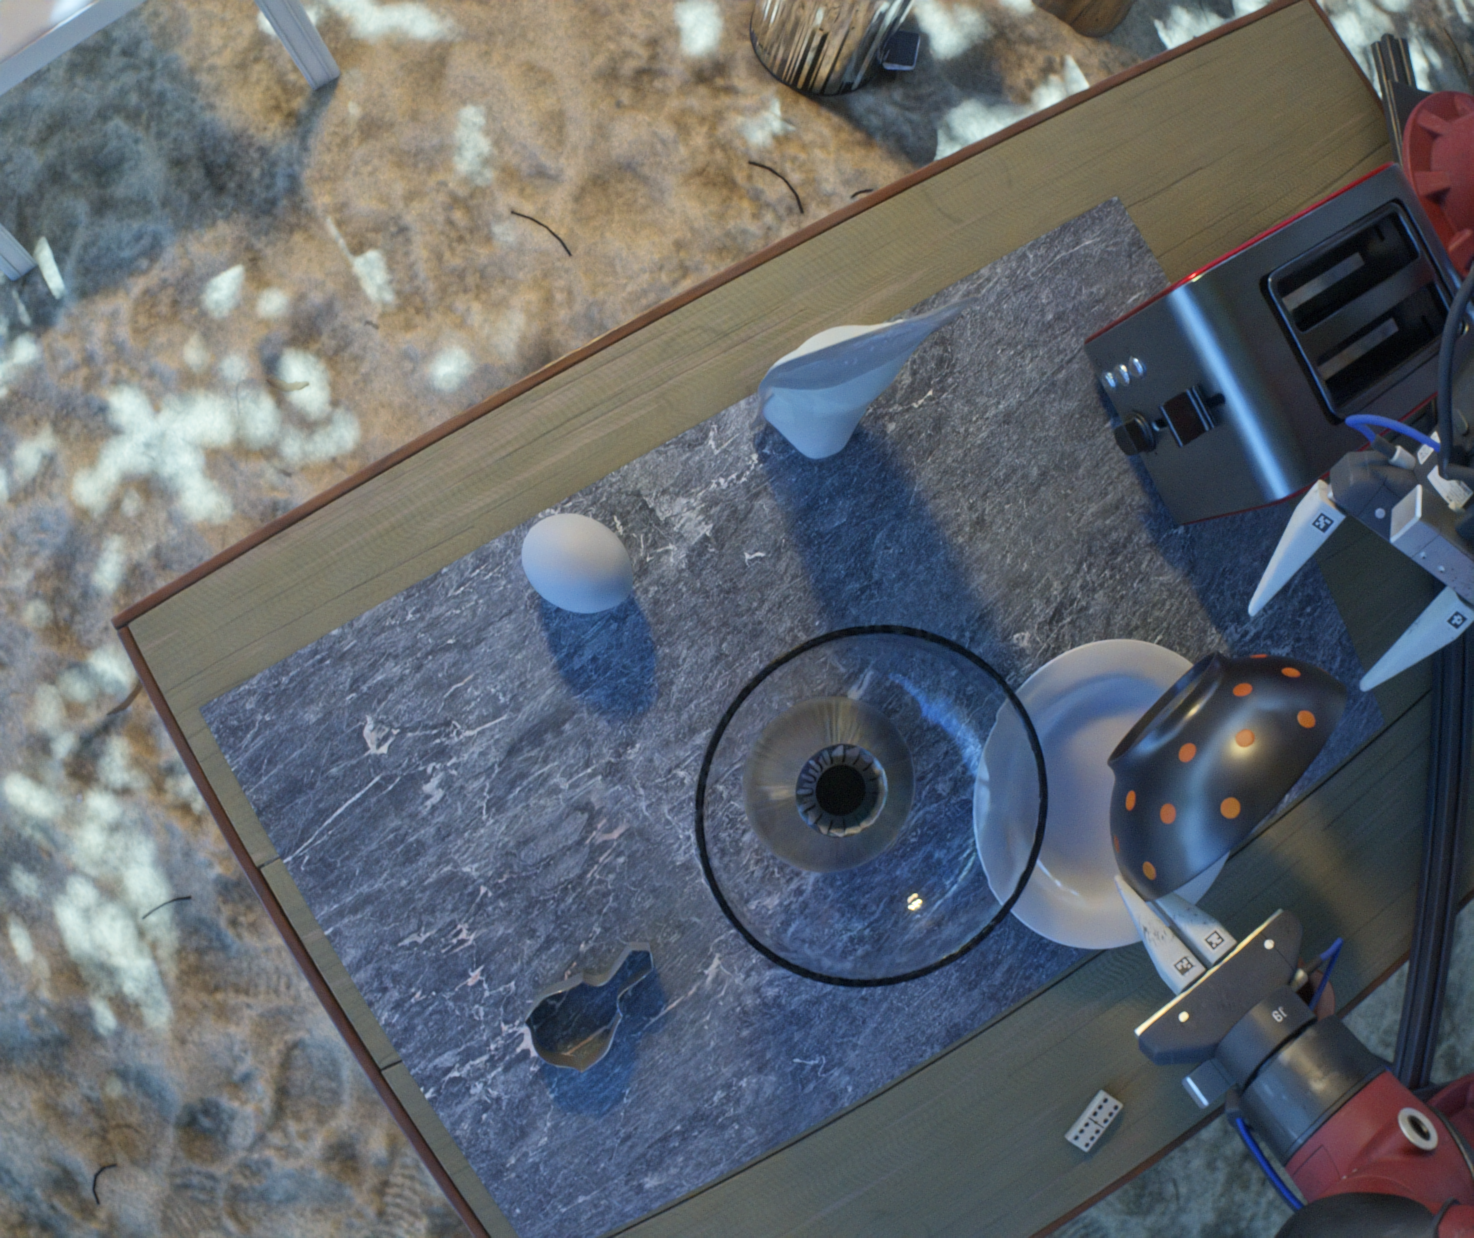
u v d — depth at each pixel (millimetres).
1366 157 863
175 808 1570
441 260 1625
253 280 1624
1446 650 809
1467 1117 742
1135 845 668
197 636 836
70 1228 1521
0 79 1237
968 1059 811
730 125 1635
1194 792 628
